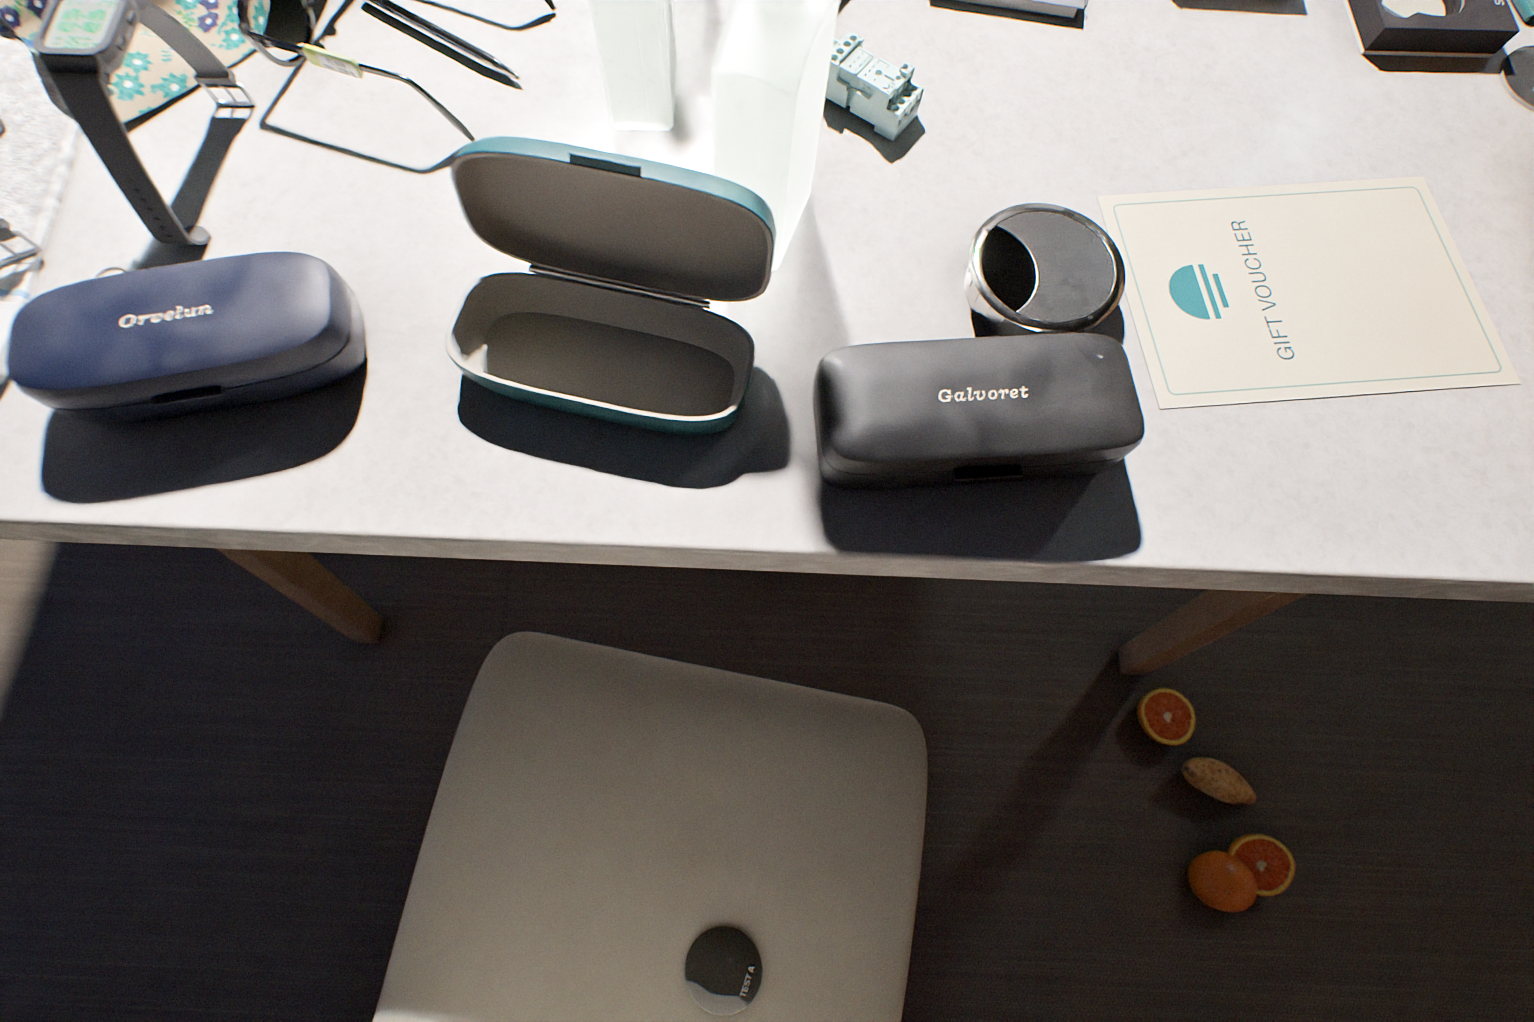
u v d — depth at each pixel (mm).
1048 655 1109
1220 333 422
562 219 385
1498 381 413
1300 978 977
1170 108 475
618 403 401
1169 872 1016
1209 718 1082
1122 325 423
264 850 1014
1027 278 409
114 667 1090
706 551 380
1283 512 388
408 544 389
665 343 413
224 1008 954
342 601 995
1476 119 475
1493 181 459
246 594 1127
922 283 431
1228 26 499
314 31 481
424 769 1049
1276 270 436
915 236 441
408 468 391
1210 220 447
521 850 605
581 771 625
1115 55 489
